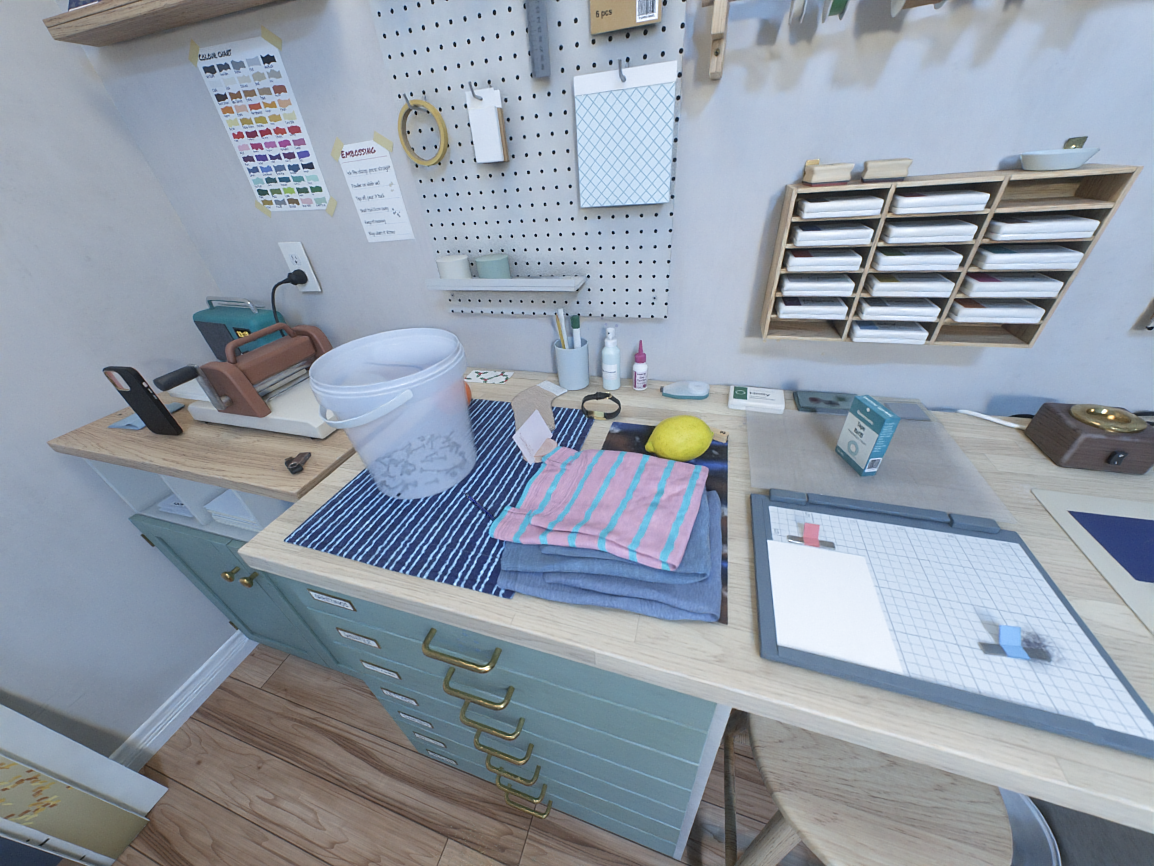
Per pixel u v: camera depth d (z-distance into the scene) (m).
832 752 0.534
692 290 0.765
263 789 1.033
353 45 0.709
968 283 0.571
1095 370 0.649
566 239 0.759
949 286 0.565
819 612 0.412
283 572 0.547
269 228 0.980
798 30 0.541
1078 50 0.485
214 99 0.840
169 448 0.795
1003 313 0.566
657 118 0.594
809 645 0.386
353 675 1.166
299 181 0.885
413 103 0.677
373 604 0.546
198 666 1.208
